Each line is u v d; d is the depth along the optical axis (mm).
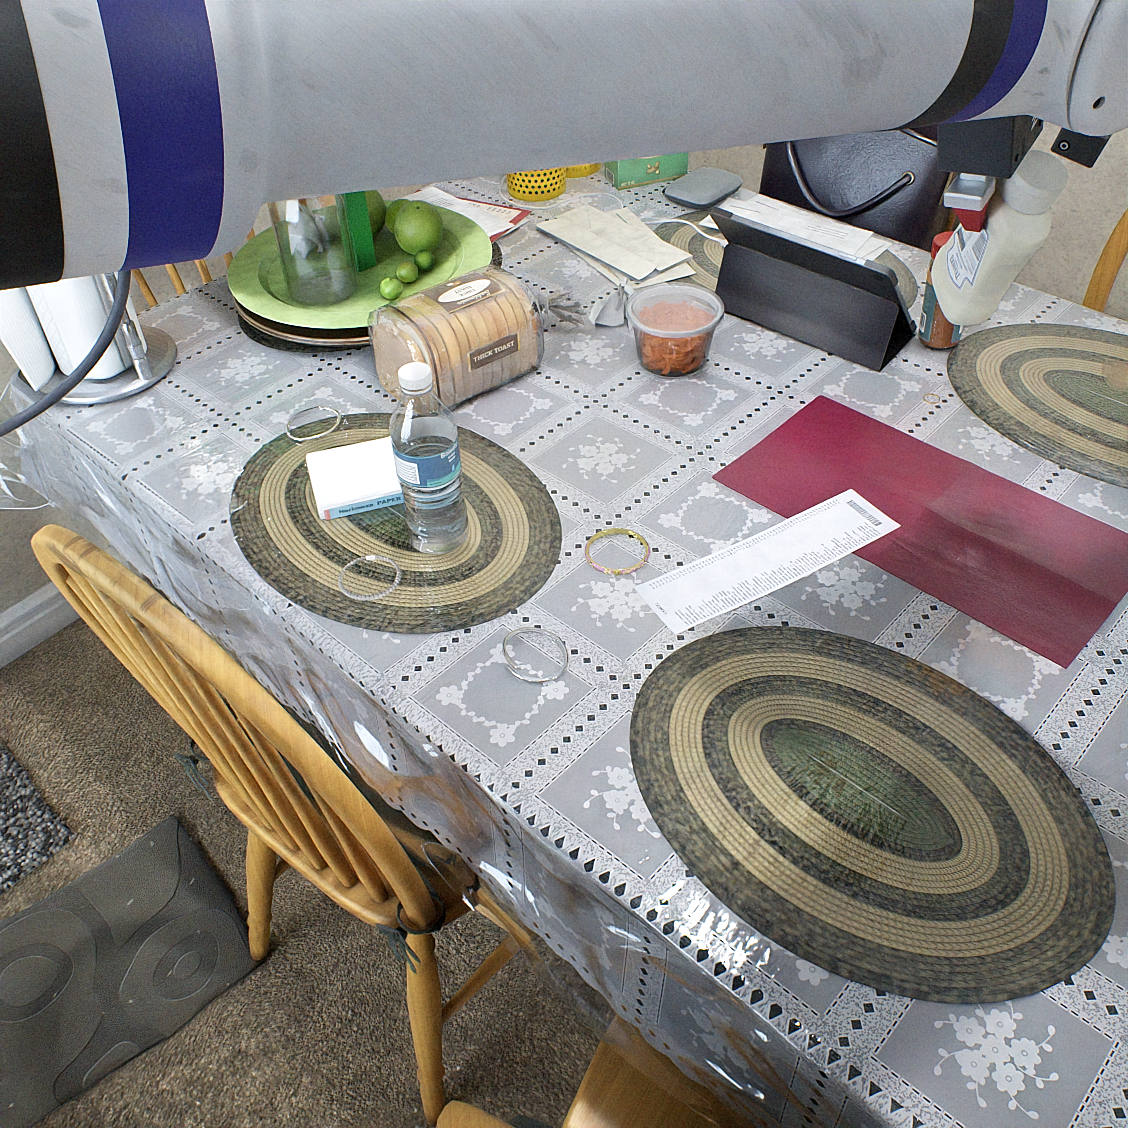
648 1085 1009
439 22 322
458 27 326
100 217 291
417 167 358
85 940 1617
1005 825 845
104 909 1653
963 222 817
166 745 1891
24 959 1597
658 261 1523
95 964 1588
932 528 1106
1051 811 853
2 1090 1456
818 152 1741
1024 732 911
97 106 269
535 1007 1524
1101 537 1087
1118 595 1026
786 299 1365
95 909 1653
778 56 398
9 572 1980
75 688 1996
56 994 1556
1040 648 982
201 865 1700
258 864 1419
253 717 808
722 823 857
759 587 1054
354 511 1150
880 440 1218
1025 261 822
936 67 449
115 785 1832
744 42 386
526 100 353
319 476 1173
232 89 285
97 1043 1497
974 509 1127
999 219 799
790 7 391
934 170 1655
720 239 1572
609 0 351
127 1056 1482
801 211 1636
